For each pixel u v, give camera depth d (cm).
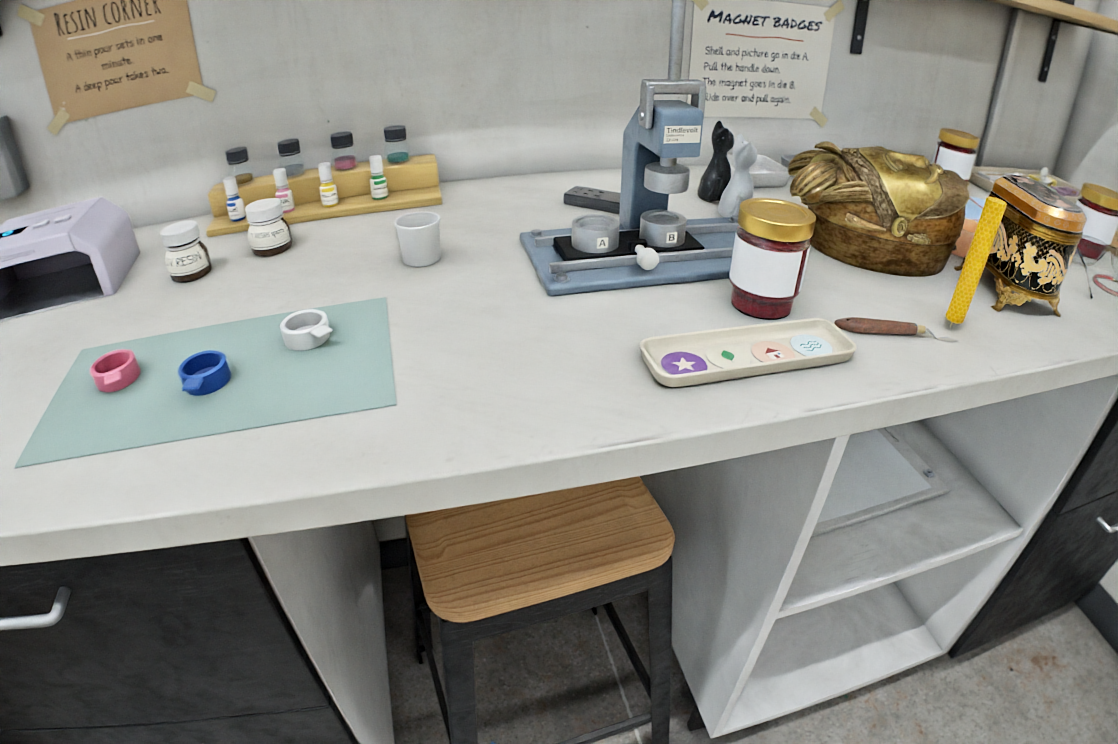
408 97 87.1
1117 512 94.2
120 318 63.0
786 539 71.5
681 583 109.2
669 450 47.3
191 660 54.9
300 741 68.5
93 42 69.6
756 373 52.3
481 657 127.6
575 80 91.2
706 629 99.8
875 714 113.0
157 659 53.8
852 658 111.9
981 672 117.7
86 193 81.7
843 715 113.6
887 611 120.1
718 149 84.0
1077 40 101.7
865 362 54.8
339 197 87.5
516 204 86.6
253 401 50.2
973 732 106.8
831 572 85.9
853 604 122.1
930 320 61.4
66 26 67.1
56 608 43.7
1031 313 63.7
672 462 48.2
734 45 92.2
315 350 56.3
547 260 68.6
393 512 44.6
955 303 58.2
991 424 95.5
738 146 77.5
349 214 84.5
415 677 123.3
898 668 109.1
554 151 97.4
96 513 39.6
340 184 86.4
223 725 63.2
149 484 42.2
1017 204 60.2
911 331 57.8
